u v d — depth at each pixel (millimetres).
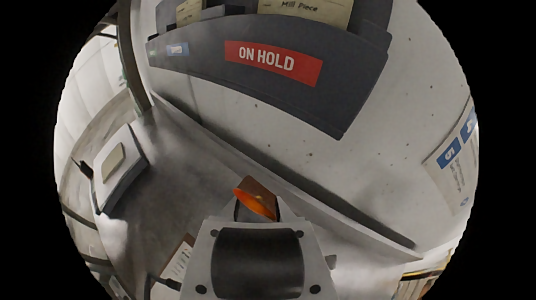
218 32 103
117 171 239
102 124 1497
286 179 361
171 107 376
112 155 251
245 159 288
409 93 77
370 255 238
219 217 106
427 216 112
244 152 395
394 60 68
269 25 78
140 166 298
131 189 277
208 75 166
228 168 380
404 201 156
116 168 243
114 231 165
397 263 186
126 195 259
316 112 118
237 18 82
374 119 130
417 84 62
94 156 1001
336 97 96
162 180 324
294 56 91
